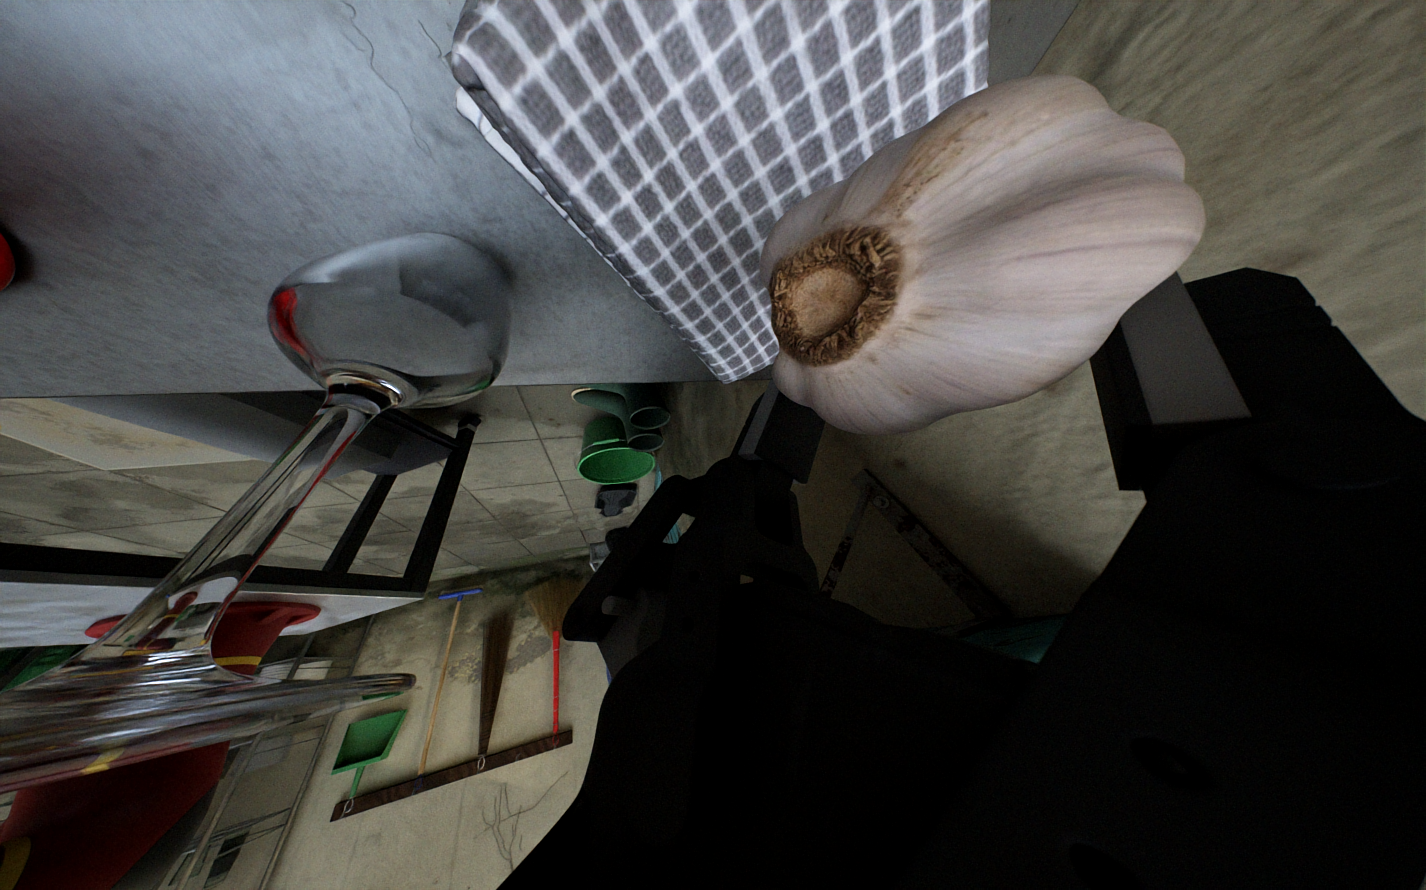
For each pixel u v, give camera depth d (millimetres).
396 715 1739
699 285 130
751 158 104
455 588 2317
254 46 96
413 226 139
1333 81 98
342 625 2060
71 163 106
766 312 155
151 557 379
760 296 146
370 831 1465
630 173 95
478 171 130
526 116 78
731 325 151
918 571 260
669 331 216
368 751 1627
